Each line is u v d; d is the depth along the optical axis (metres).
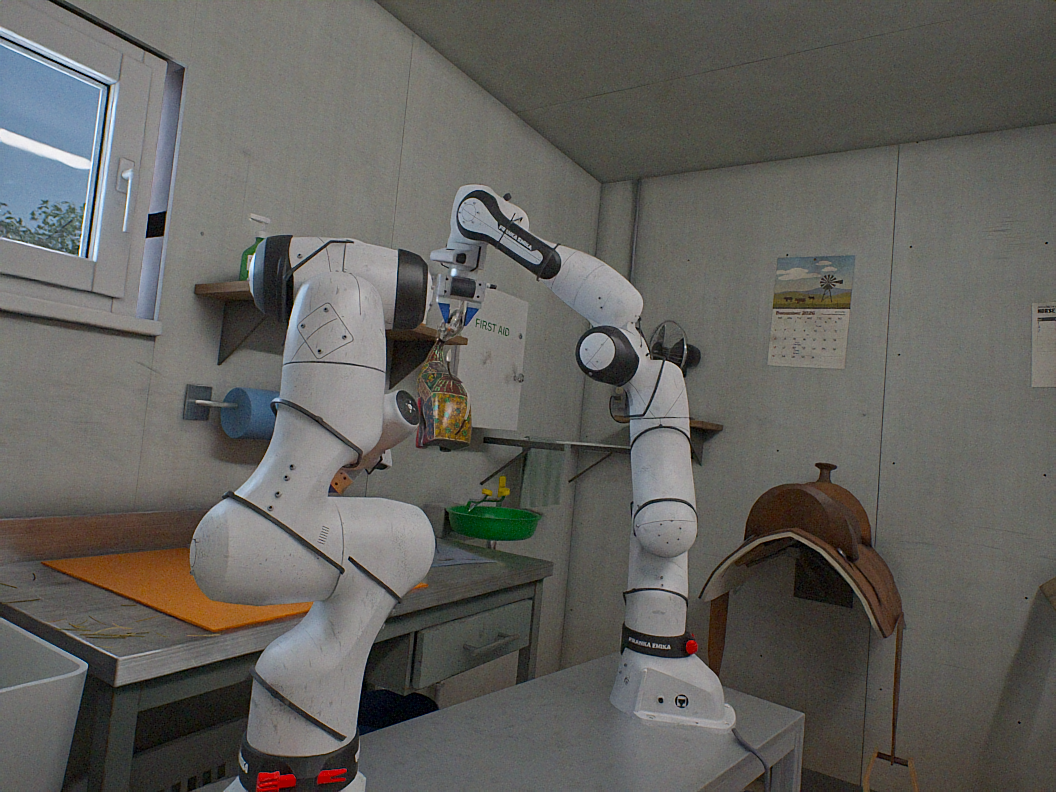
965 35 1.839
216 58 1.533
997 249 2.300
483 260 1.497
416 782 0.902
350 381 0.707
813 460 2.544
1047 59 1.911
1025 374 2.225
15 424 1.239
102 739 0.845
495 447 2.524
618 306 1.281
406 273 0.820
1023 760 2.131
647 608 1.209
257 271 0.784
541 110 2.484
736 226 2.789
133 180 1.349
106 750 0.839
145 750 1.331
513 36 2.035
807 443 2.561
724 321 2.777
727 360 2.754
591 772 0.972
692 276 2.869
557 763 0.990
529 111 2.500
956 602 2.264
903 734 2.307
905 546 2.358
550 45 2.064
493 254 2.458
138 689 0.868
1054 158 2.240
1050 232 2.227
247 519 0.645
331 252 0.801
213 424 1.567
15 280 1.249
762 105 2.305
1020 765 2.134
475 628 1.466
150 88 1.418
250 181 1.619
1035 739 2.120
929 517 2.329
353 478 1.303
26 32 1.228
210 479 1.567
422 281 0.829
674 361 2.602
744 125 2.458
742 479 2.676
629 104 2.381
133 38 1.388
